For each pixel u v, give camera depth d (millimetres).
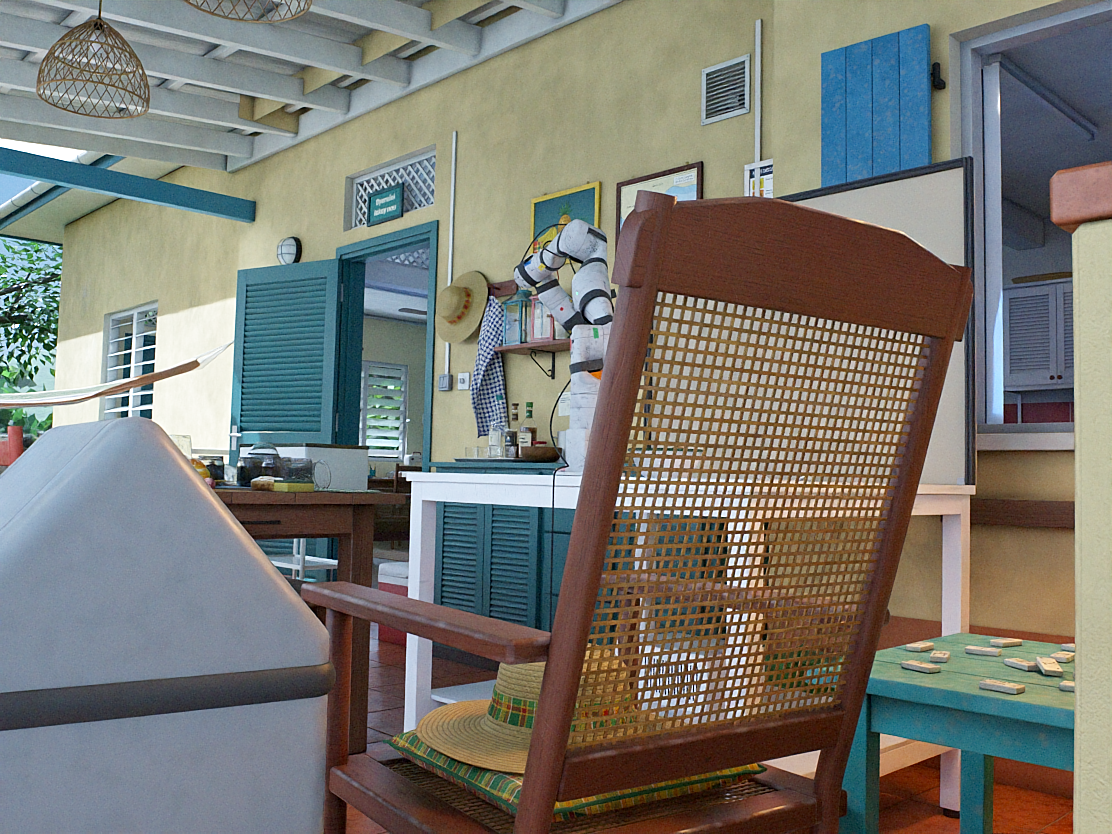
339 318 5956
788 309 993
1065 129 5238
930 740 1268
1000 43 2944
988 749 1216
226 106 6090
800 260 986
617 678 1008
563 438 4259
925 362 1154
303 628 923
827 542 1134
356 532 2906
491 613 4163
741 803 1208
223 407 7028
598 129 4506
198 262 7482
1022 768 2678
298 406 6032
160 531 850
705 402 982
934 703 1225
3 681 773
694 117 4108
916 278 1089
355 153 5977
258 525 2668
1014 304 6812
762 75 3874
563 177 4653
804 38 3331
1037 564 2691
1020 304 6780
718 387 986
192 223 7607
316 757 927
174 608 854
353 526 2900
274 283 6211
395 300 11032
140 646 836
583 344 2228
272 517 2697
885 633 2993
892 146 2991
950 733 1251
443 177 5326
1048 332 6627
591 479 921
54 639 797
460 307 4954
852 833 1326
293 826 910
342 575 2919
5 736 773
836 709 1215
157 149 6828
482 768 1198
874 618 1200
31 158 5864
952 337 1146
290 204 6513
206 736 866
